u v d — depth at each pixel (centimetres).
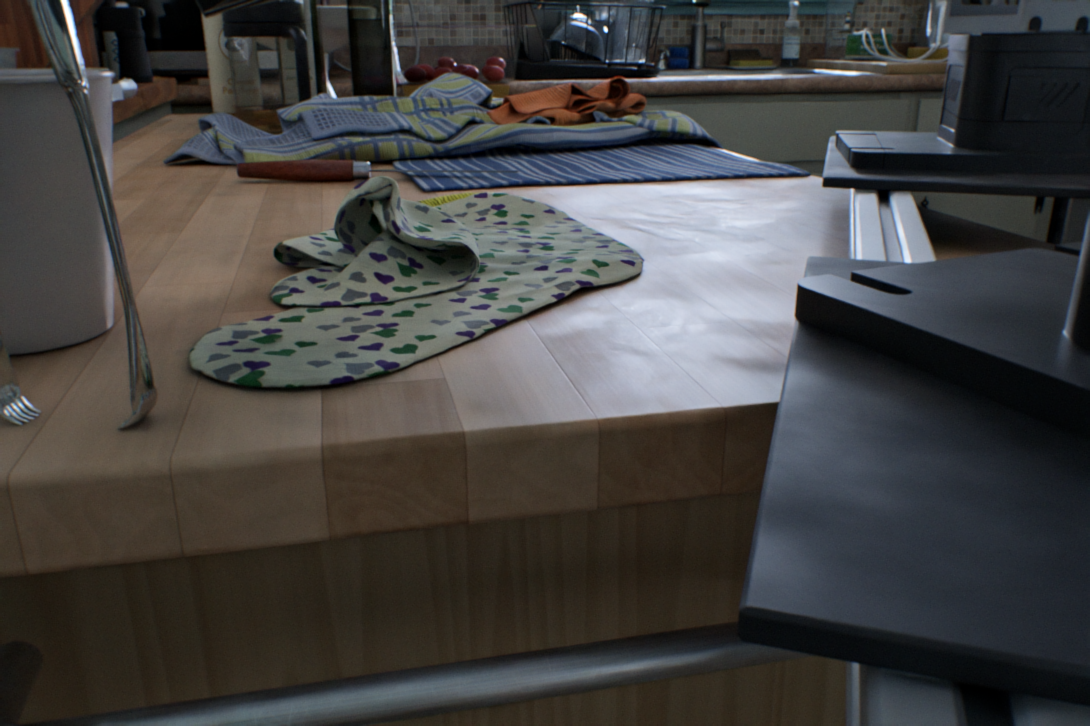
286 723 28.8
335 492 26.9
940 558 14.0
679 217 59.4
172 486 25.8
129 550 26.1
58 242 33.3
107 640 35.0
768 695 43.3
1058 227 257.1
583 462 28.4
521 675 30.4
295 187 71.9
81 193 33.6
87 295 35.0
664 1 271.5
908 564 13.9
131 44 168.2
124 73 169.6
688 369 32.5
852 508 15.5
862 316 23.3
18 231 32.3
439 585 37.3
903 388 20.7
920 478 16.5
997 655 11.9
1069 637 12.2
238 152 85.2
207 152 85.2
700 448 29.2
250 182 74.5
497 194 59.4
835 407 19.7
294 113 90.4
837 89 228.6
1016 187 48.4
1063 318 22.4
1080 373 18.7
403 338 35.0
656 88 218.1
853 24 289.0
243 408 29.3
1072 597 13.0
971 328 21.6
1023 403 19.3
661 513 38.5
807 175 75.9
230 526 26.6
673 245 51.5
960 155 52.8
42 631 34.3
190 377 32.0
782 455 17.5
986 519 15.1
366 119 87.7
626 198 66.4
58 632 34.4
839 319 24.1
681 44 278.2
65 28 24.2
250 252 50.4
